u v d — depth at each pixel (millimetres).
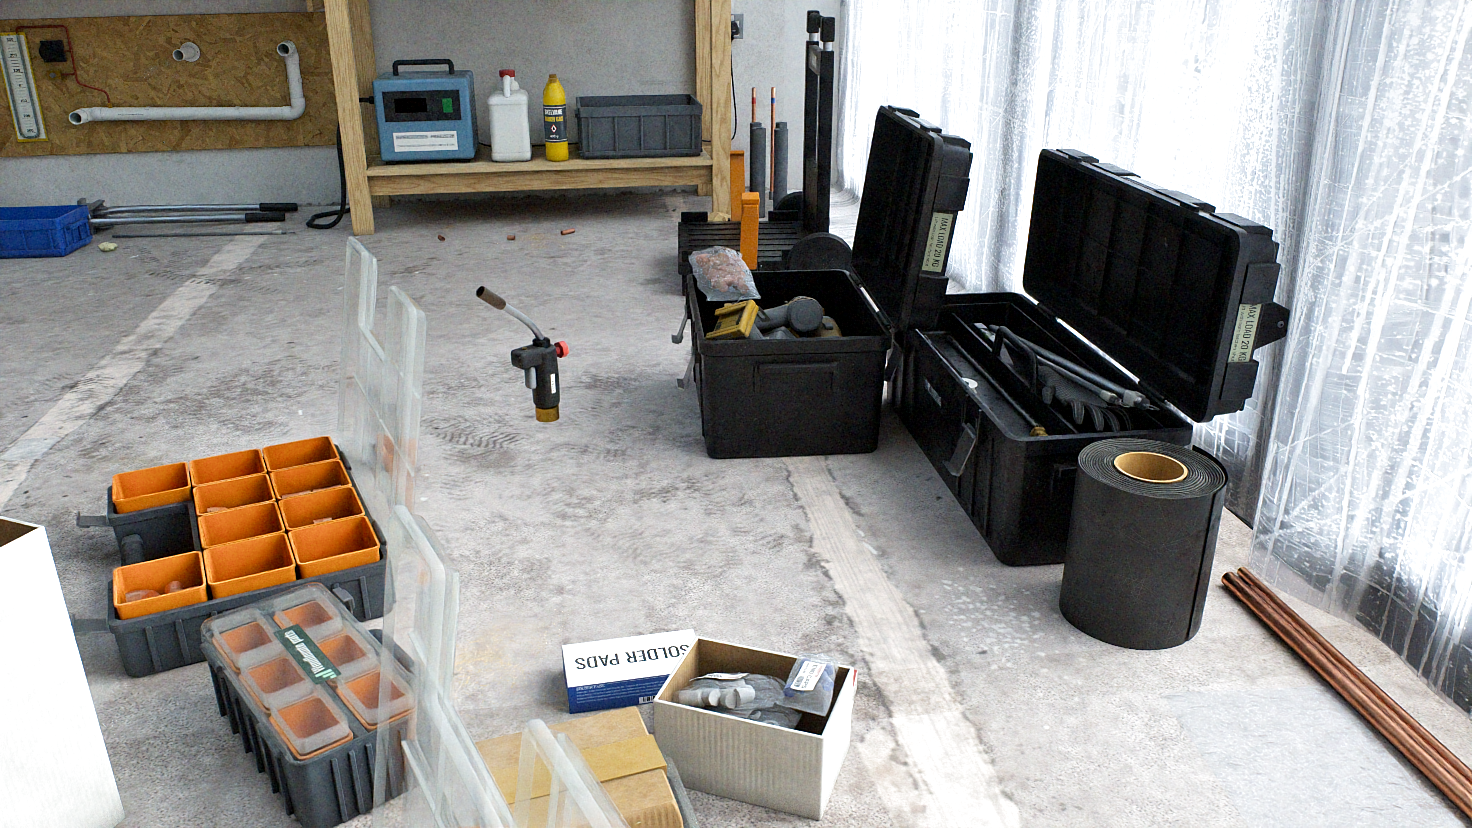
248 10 3725
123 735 1298
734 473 1955
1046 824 1166
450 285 3051
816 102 3112
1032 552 1647
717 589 1601
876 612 1544
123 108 3718
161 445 2069
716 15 3497
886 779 1232
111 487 1711
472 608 1555
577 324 2730
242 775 1237
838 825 1167
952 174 1837
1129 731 1305
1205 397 1578
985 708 1347
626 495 1877
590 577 1632
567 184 3667
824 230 2928
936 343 2169
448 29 3845
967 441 1716
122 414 2208
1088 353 1913
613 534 1752
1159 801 1196
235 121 3837
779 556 1688
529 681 1400
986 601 1569
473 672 1417
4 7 3607
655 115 3650
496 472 1960
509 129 3598
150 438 2099
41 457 2019
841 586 1608
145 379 2390
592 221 3760
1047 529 1633
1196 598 1447
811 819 1176
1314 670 1405
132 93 3751
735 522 1788
